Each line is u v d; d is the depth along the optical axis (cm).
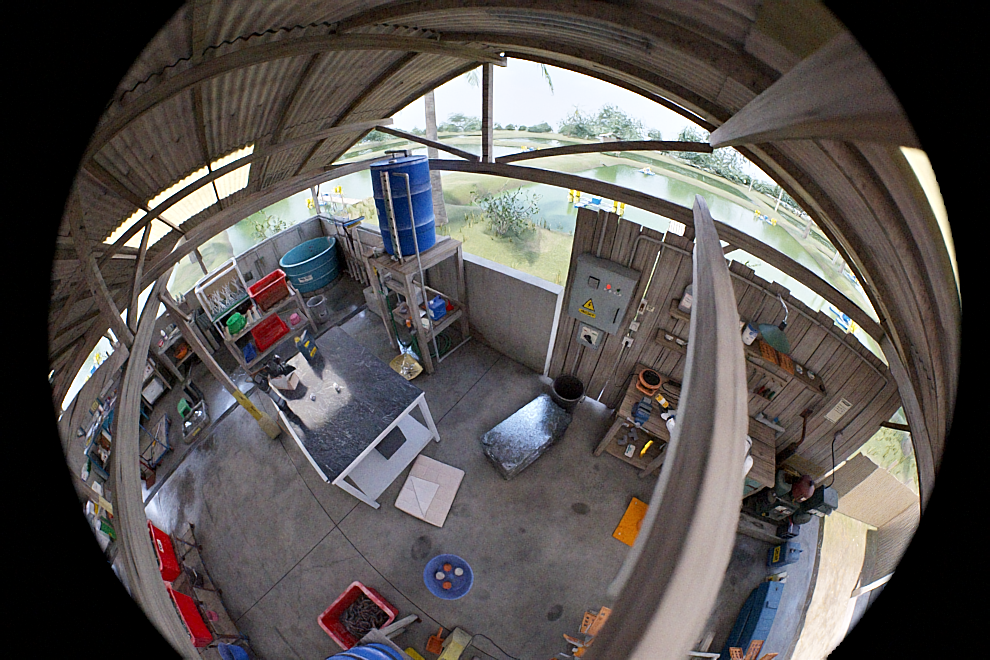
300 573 136.3
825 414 119.0
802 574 84.4
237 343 346.6
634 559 22.8
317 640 88.4
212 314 283.8
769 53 14.1
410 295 246.0
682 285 170.6
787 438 156.4
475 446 258.9
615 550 177.9
